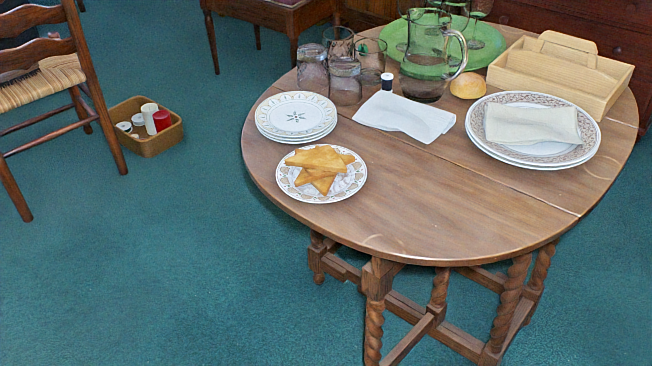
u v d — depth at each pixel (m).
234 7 2.485
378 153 1.144
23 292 1.806
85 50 1.902
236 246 1.938
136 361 1.607
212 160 2.307
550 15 2.233
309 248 1.696
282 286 1.801
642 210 2.028
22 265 1.894
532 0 2.245
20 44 2.753
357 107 1.275
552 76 1.321
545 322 1.676
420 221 0.993
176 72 2.866
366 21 2.993
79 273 1.862
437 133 1.177
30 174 2.264
